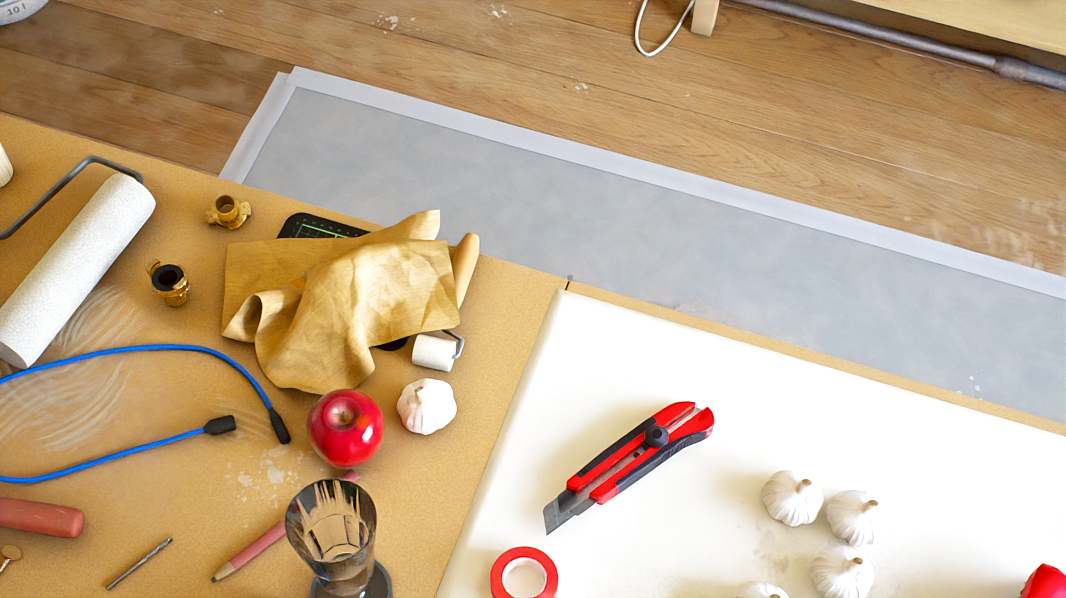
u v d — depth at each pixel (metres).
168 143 2.490
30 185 1.526
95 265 1.423
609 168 2.471
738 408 1.394
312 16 2.660
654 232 2.401
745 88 2.581
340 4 2.677
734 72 2.602
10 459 1.350
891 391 1.407
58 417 1.376
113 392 1.392
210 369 1.408
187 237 1.493
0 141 1.558
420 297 1.415
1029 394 2.244
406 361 1.417
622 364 1.419
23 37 2.621
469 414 1.386
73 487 1.336
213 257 1.480
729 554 1.311
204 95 2.551
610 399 1.397
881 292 2.343
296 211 1.514
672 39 2.643
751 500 1.341
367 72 2.587
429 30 2.645
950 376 2.259
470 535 1.317
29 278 1.396
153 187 1.528
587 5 2.686
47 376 1.400
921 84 2.595
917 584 1.298
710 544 1.316
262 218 1.508
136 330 1.430
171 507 1.327
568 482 1.325
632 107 2.553
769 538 1.321
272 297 1.385
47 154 1.549
